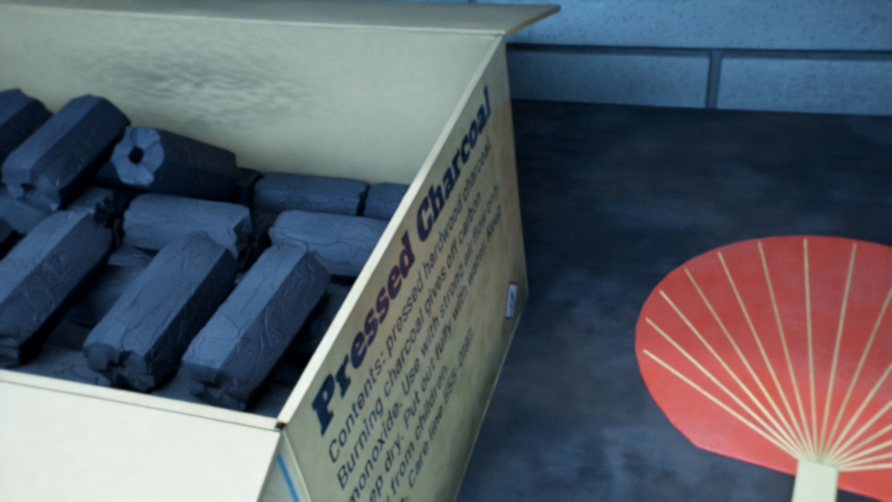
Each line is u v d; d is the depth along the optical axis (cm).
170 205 47.4
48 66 57.8
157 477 27.7
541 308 56.8
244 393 34.0
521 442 49.1
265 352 34.8
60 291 39.9
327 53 49.8
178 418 28.5
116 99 57.8
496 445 49.1
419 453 40.3
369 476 35.0
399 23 49.0
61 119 49.1
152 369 36.2
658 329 53.6
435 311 40.1
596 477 46.8
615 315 55.5
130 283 42.8
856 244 57.4
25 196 47.6
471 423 48.3
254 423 28.0
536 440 49.0
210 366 33.5
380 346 34.6
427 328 39.4
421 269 37.9
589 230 62.1
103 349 36.0
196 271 38.7
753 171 64.7
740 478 45.8
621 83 74.4
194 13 53.4
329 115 52.8
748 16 67.4
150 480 27.7
